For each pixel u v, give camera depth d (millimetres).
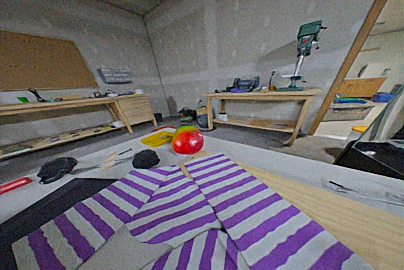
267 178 183
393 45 3625
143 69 2661
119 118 2393
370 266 84
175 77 2723
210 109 2044
